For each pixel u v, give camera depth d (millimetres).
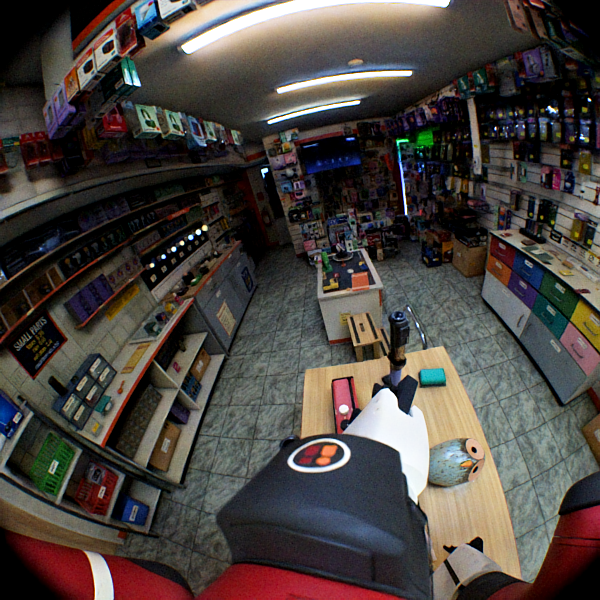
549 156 849
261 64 830
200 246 3001
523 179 1186
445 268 2805
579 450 532
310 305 2905
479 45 488
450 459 371
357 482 51
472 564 97
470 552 121
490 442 984
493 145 1478
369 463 61
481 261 2338
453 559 132
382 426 116
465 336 1789
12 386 488
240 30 465
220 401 1928
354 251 2478
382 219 3336
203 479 1273
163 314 1584
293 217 3874
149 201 1828
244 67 813
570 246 934
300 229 3774
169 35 336
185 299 1957
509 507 585
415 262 3144
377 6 367
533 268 1152
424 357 778
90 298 1148
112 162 951
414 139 3236
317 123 2979
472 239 2206
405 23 469
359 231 3414
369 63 989
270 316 2928
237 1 282
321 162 3151
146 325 1461
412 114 2030
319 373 863
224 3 274
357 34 615
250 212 4834
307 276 3616
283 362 2187
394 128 2726
